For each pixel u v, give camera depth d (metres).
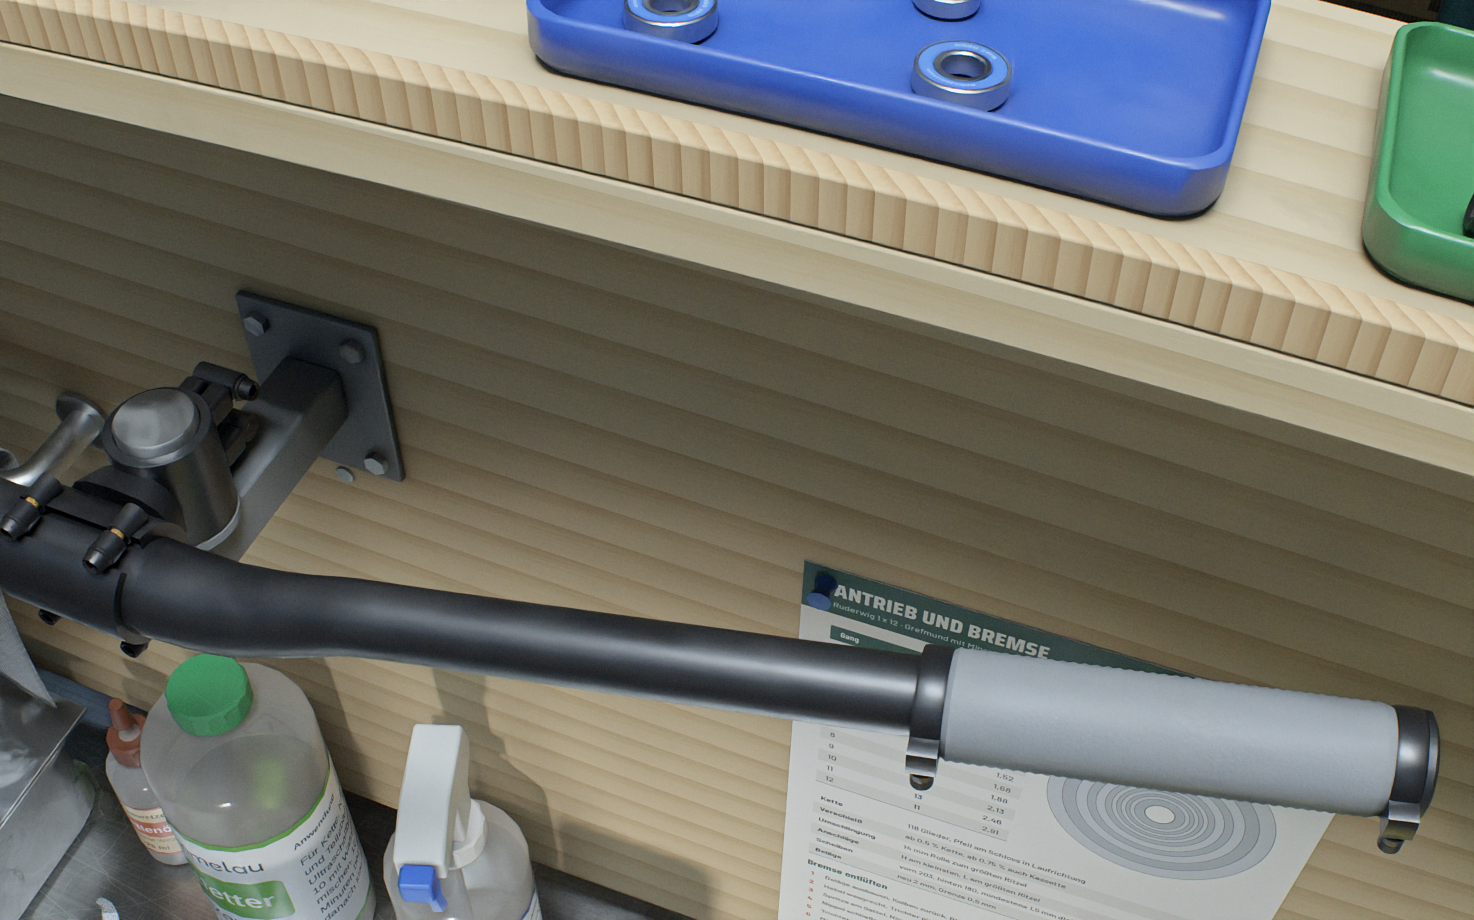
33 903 0.854
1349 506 0.461
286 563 0.706
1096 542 0.511
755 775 0.689
